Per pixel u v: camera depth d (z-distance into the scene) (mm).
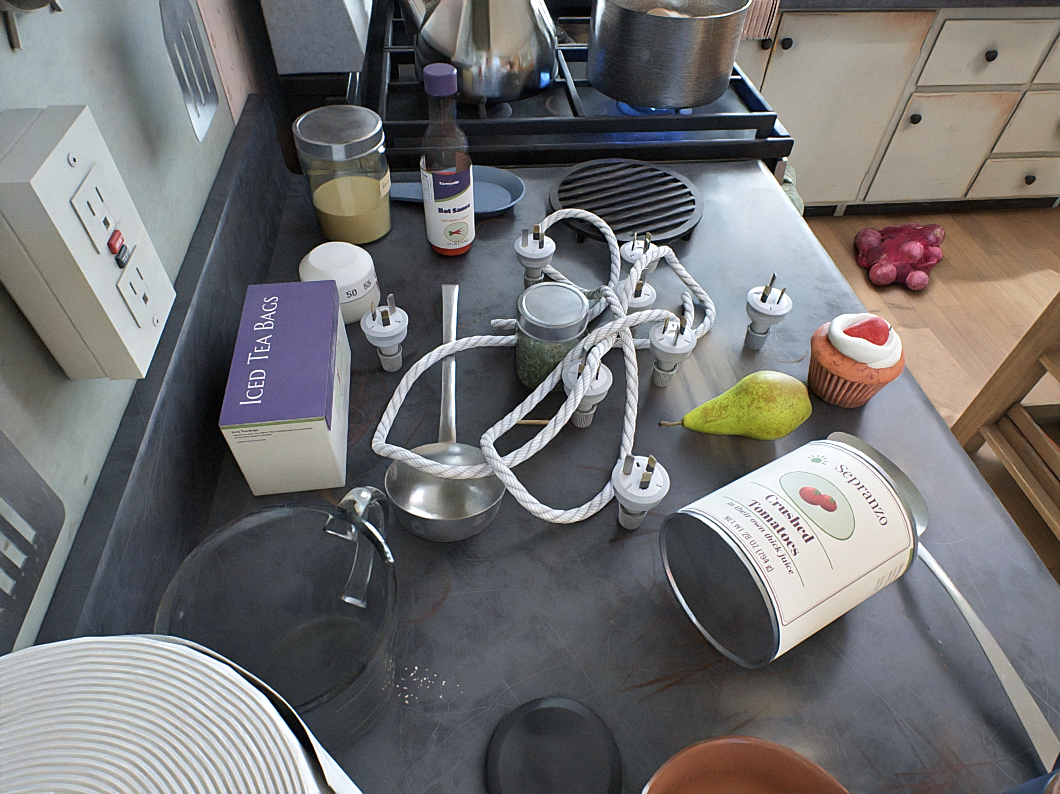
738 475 527
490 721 398
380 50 1069
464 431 548
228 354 562
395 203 776
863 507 389
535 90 868
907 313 2081
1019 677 425
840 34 1890
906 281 2144
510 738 382
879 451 547
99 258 321
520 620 441
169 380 449
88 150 318
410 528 448
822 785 336
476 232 742
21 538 271
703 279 696
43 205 280
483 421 556
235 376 468
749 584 367
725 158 886
